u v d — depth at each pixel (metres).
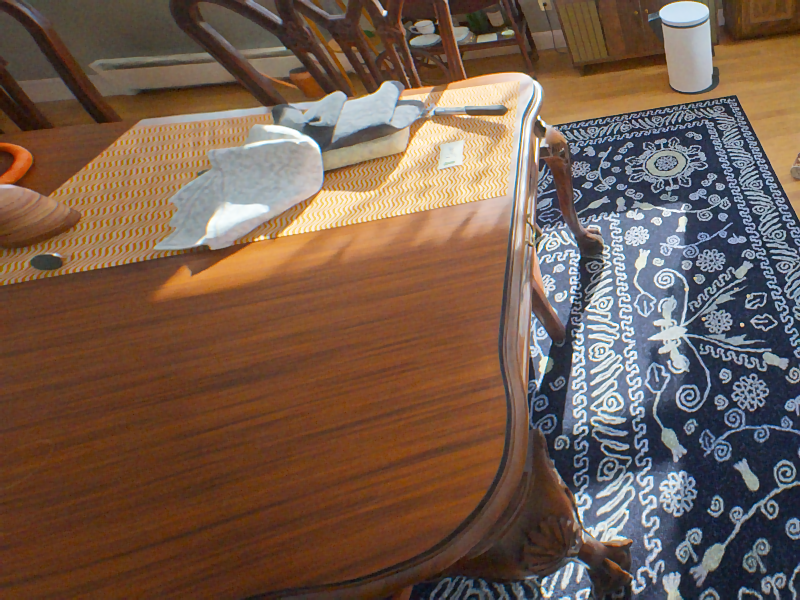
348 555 0.493
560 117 2.397
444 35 1.190
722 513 1.151
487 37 2.451
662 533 1.124
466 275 0.744
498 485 0.545
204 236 0.792
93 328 0.690
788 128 2.307
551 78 2.681
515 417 0.603
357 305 0.706
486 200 0.867
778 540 1.112
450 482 0.536
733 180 2.030
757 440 1.272
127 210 0.855
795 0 2.811
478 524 0.523
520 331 0.806
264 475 0.548
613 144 2.221
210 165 0.942
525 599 1.045
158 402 0.612
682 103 2.477
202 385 0.626
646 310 1.569
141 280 0.747
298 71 2.533
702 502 1.168
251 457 0.562
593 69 2.750
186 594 0.480
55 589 0.487
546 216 1.885
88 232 0.819
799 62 2.785
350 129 0.929
